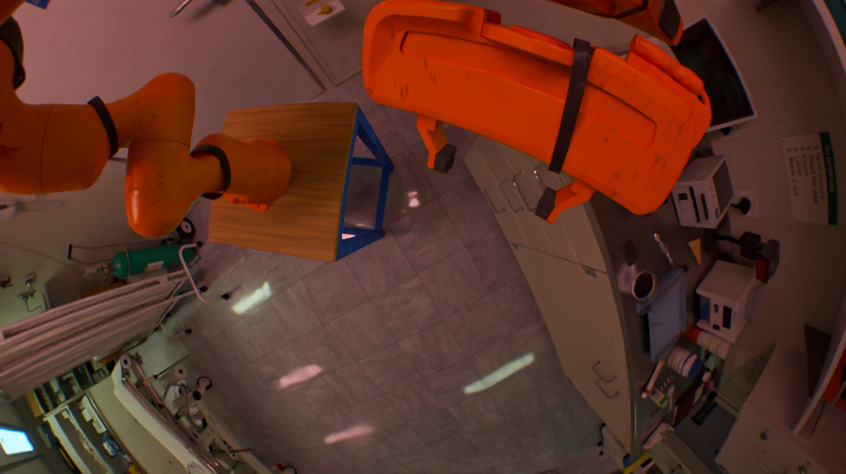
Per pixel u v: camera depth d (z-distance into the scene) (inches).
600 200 16.25
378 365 57.66
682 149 2.74
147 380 36.32
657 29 1.99
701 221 12.79
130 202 7.20
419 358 57.03
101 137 4.26
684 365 15.04
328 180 21.77
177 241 51.70
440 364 57.08
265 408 61.87
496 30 3.15
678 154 2.86
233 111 20.97
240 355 59.45
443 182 51.75
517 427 59.55
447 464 62.32
